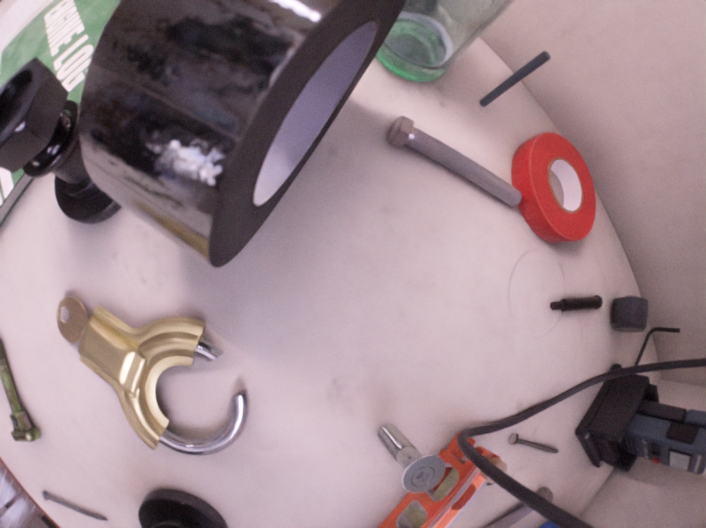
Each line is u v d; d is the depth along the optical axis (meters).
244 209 0.090
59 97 0.065
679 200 0.152
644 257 0.220
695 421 0.110
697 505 0.084
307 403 0.161
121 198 0.072
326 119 0.140
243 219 0.097
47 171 0.081
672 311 0.214
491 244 0.192
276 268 0.160
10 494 0.475
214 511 0.139
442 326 0.181
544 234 0.197
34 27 0.092
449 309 0.183
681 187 0.143
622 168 0.189
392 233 0.176
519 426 0.195
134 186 0.064
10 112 0.051
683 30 0.059
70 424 0.122
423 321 0.178
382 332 0.172
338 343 0.166
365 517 0.164
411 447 0.139
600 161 0.206
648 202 0.184
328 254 0.167
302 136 0.141
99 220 0.133
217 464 0.146
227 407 0.150
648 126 0.142
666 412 0.146
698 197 0.131
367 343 0.170
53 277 0.126
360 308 0.170
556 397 0.194
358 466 0.165
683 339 0.210
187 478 0.140
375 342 0.171
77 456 0.120
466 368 0.184
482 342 0.188
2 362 0.102
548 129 0.215
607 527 0.182
